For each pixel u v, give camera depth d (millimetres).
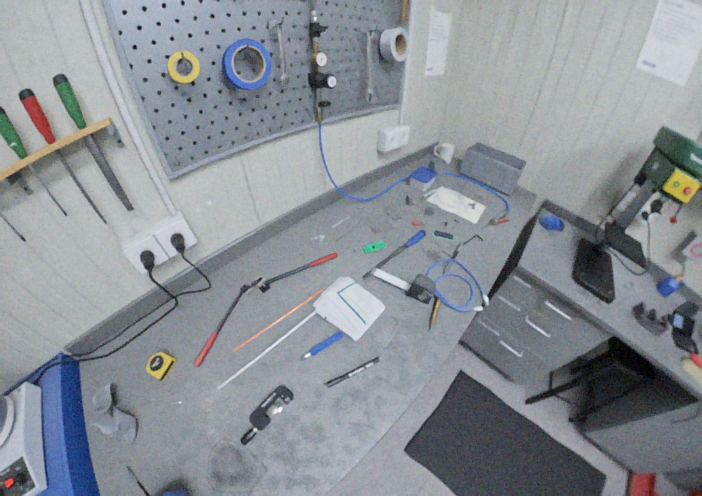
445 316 597
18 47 150
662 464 456
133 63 299
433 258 748
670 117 453
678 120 432
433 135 1314
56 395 333
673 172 359
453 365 1303
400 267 723
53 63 207
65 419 308
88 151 327
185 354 509
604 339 623
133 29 265
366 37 589
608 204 798
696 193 460
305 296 649
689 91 357
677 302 582
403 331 571
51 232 325
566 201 962
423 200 990
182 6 297
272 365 507
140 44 289
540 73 773
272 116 582
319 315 607
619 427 638
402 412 433
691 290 557
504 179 1008
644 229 695
